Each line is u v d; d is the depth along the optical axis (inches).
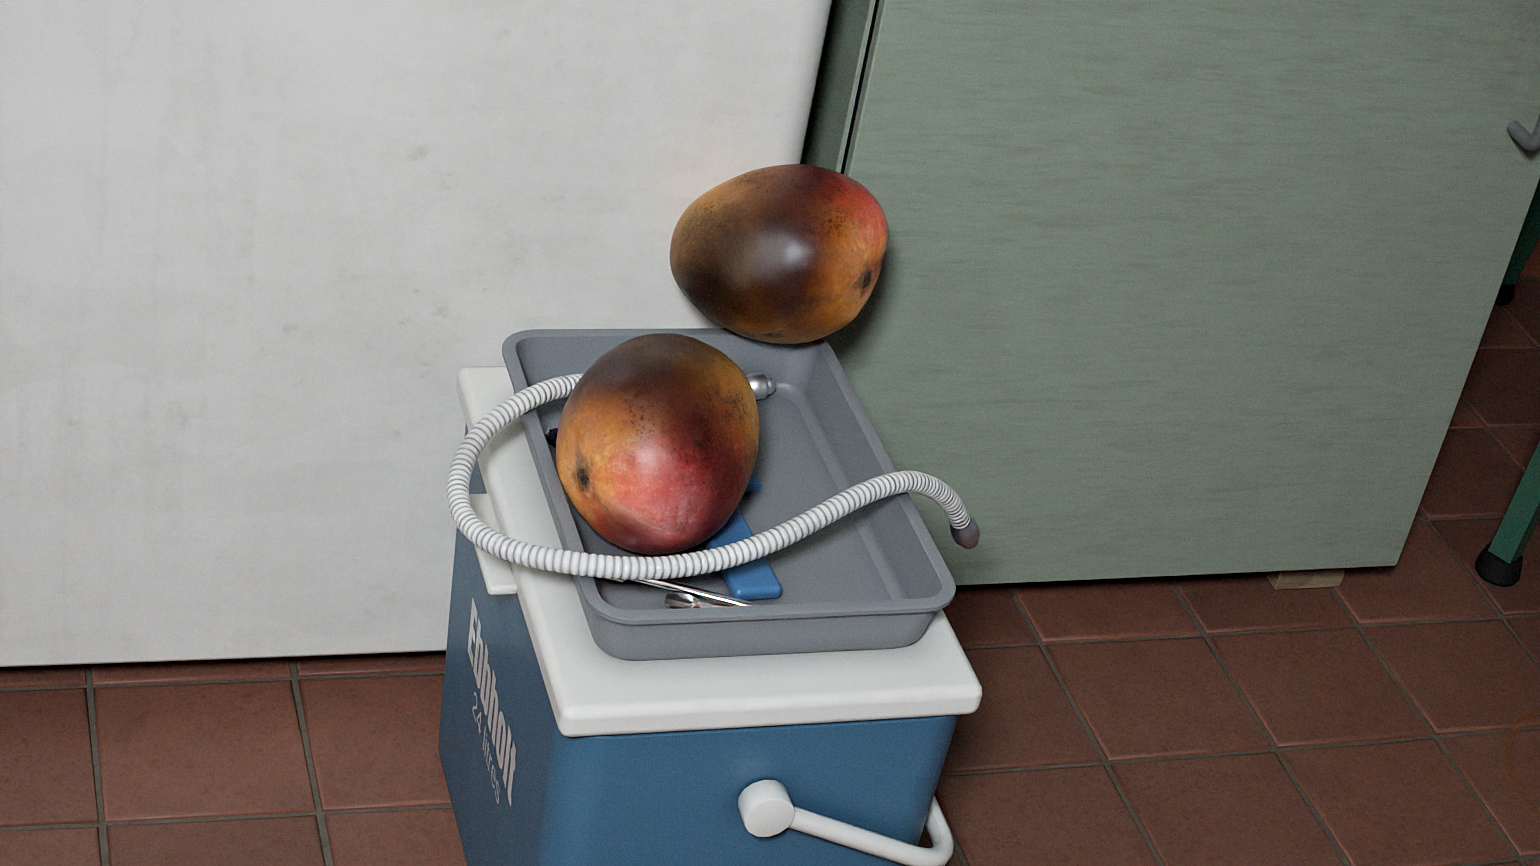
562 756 56.90
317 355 66.55
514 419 61.28
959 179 70.94
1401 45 72.46
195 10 59.75
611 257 67.35
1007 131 70.42
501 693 62.66
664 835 58.58
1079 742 78.02
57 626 69.35
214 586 70.07
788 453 65.19
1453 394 81.48
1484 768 80.33
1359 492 82.91
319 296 65.49
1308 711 81.34
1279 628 85.20
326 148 62.99
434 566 71.85
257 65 61.09
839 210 64.12
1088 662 81.62
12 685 71.67
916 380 74.80
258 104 61.72
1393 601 87.62
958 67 68.71
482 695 65.09
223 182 62.72
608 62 63.82
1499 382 102.67
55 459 66.11
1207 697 81.10
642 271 67.89
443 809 70.55
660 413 57.93
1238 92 71.84
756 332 64.98
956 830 73.60
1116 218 73.31
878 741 58.63
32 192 61.33
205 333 65.16
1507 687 84.37
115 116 60.78
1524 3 72.80
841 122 70.33
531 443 62.66
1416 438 82.19
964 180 71.01
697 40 64.17
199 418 66.66
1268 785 77.76
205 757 70.58
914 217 71.28
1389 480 82.99
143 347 64.87
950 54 68.39
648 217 66.93
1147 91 70.94
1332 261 76.61
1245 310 76.79
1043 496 78.98
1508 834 77.66
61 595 68.77
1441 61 73.22
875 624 58.11
